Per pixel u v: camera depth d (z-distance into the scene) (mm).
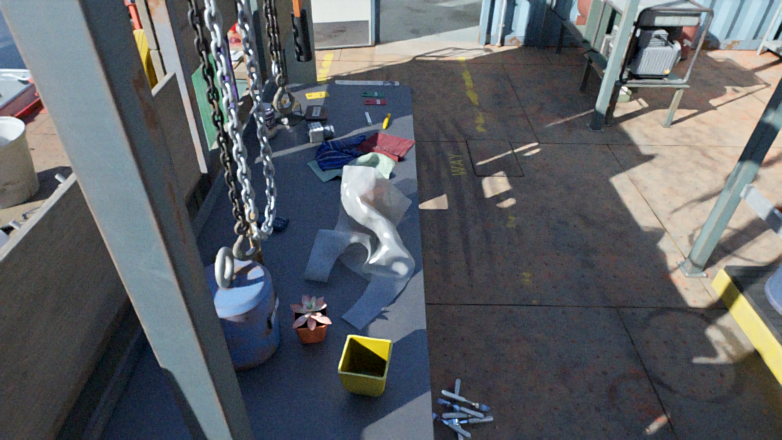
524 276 2375
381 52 4771
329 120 1845
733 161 3263
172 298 516
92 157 411
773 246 2583
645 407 1837
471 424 1772
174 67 1349
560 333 2105
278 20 2467
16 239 768
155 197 446
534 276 2376
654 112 3832
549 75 4392
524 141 3430
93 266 958
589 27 4118
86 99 379
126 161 413
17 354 764
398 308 1118
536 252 2513
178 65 1346
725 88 4228
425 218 2721
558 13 4800
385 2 6171
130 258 481
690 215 2785
